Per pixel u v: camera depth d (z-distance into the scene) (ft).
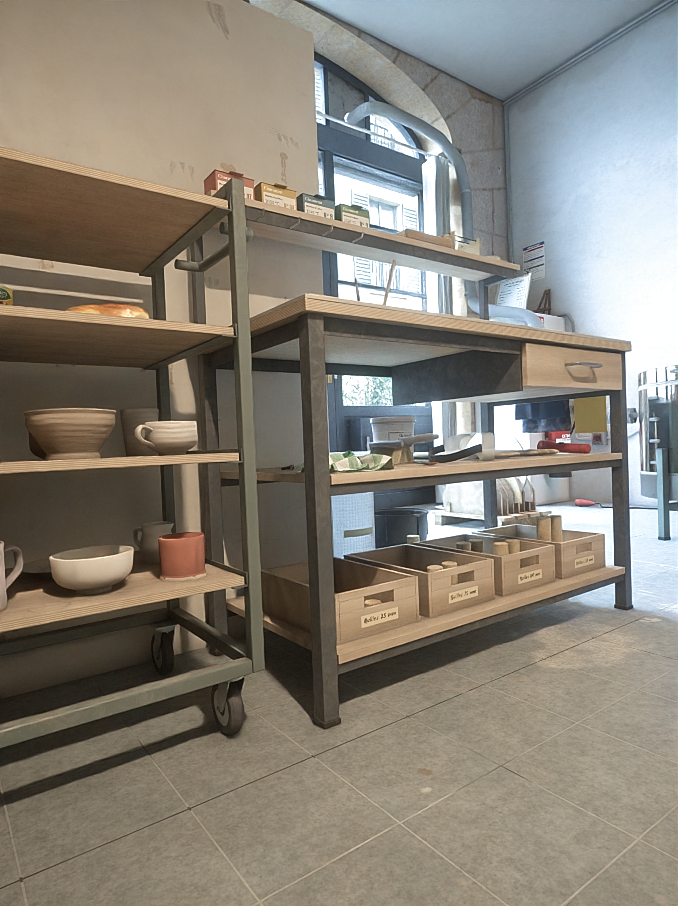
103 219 3.325
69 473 4.342
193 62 4.935
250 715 3.673
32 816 2.728
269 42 5.375
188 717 3.679
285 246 5.468
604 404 5.917
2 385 4.085
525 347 4.635
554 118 14.996
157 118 4.749
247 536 3.293
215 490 4.759
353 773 2.980
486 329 4.279
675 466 8.941
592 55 14.088
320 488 3.441
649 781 2.811
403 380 5.814
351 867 2.318
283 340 3.735
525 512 10.986
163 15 4.782
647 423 9.505
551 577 5.055
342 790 2.837
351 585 4.716
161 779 2.994
